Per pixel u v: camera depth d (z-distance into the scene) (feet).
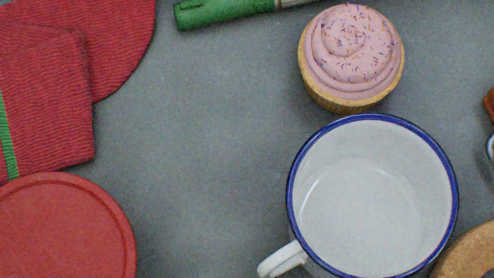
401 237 2.049
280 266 1.962
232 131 2.106
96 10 2.155
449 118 2.116
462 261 1.937
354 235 2.050
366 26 1.974
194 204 2.068
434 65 2.144
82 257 1.864
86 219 1.881
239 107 2.118
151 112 2.115
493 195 2.076
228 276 2.034
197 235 2.053
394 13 2.172
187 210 2.065
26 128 2.070
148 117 2.112
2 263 1.860
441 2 2.179
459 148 2.100
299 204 2.062
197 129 2.106
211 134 2.104
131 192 2.074
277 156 2.094
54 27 2.146
